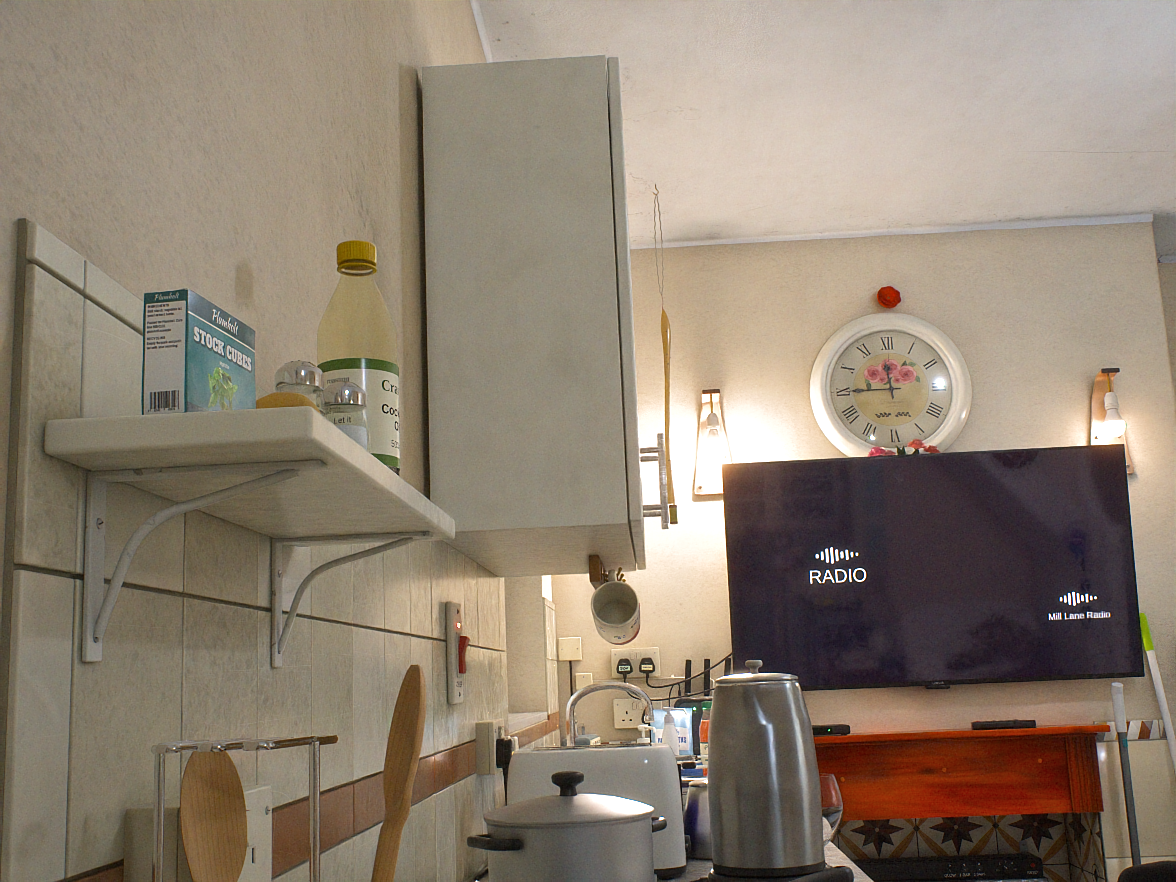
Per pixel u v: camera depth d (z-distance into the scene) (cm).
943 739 370.9
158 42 83.2
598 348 176.3
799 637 375.5
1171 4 273.4
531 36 275.4
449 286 179.2
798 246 407.1
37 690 60.7
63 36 69.1
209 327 66.5
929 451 379.9
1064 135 339.2
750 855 168.3
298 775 103.6
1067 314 398.2
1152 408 391.4
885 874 389.2
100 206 72.8
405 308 167.5
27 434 61.1
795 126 326.5
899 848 401.8
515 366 176.5
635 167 348.3
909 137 336.3
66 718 63.5
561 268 178.7
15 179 62.9
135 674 72.1
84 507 66.7
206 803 69.4
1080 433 391.2
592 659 387.0
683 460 396.6
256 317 101.6
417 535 98.9
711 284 406.5
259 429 61.6
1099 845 370.0
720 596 388.3
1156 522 385.0
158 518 67.0
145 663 73.6
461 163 182.5
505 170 181.9
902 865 389.4
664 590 389.6
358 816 123.5
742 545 378.9
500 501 173.2
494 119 183.4
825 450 394.7
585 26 272.2
